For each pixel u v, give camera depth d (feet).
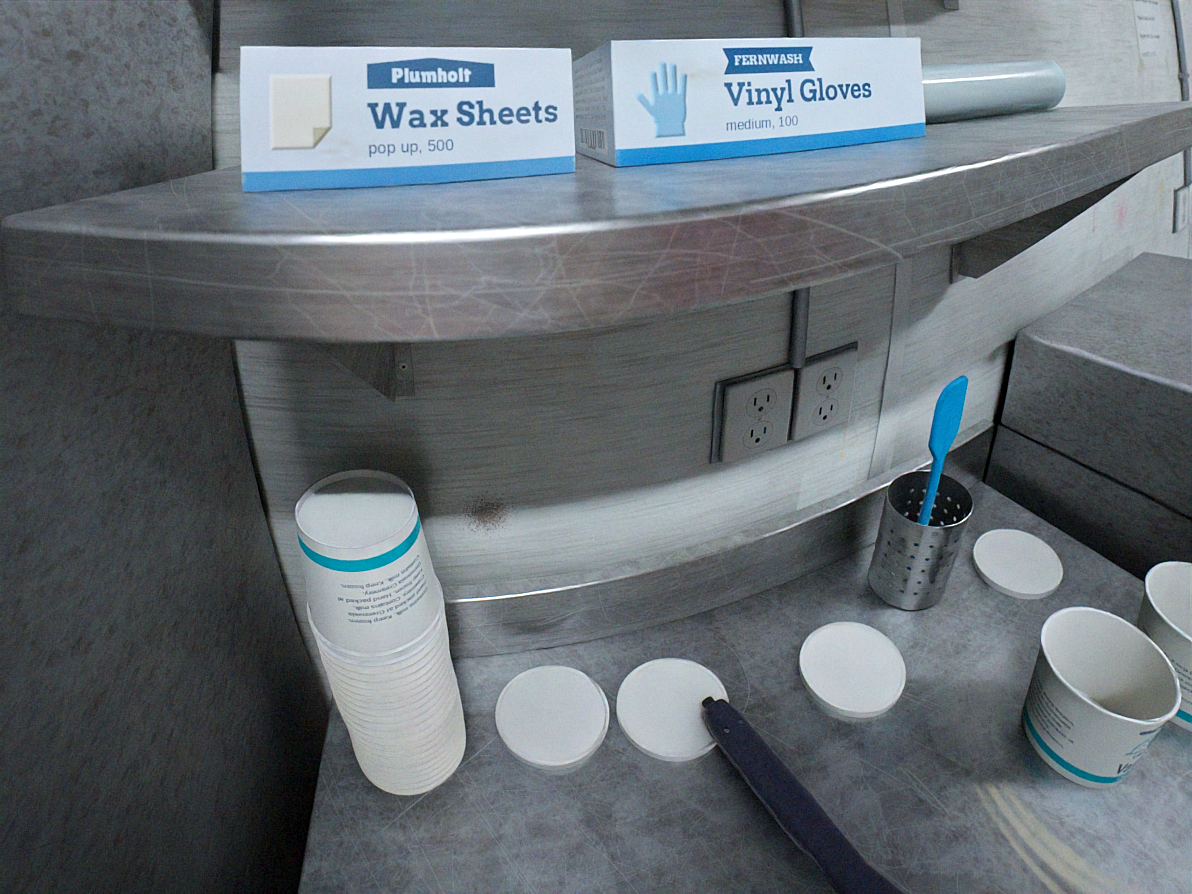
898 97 0.949
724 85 0.914
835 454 1.413
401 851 0.458
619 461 1.311
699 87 0.910
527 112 0.826
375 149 0.734
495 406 1.281
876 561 1.114
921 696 0.649
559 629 1.118
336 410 1.217
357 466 1.206
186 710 0.471
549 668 1.008
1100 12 1.875
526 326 0.450
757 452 1.330
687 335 1.375
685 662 0.975
